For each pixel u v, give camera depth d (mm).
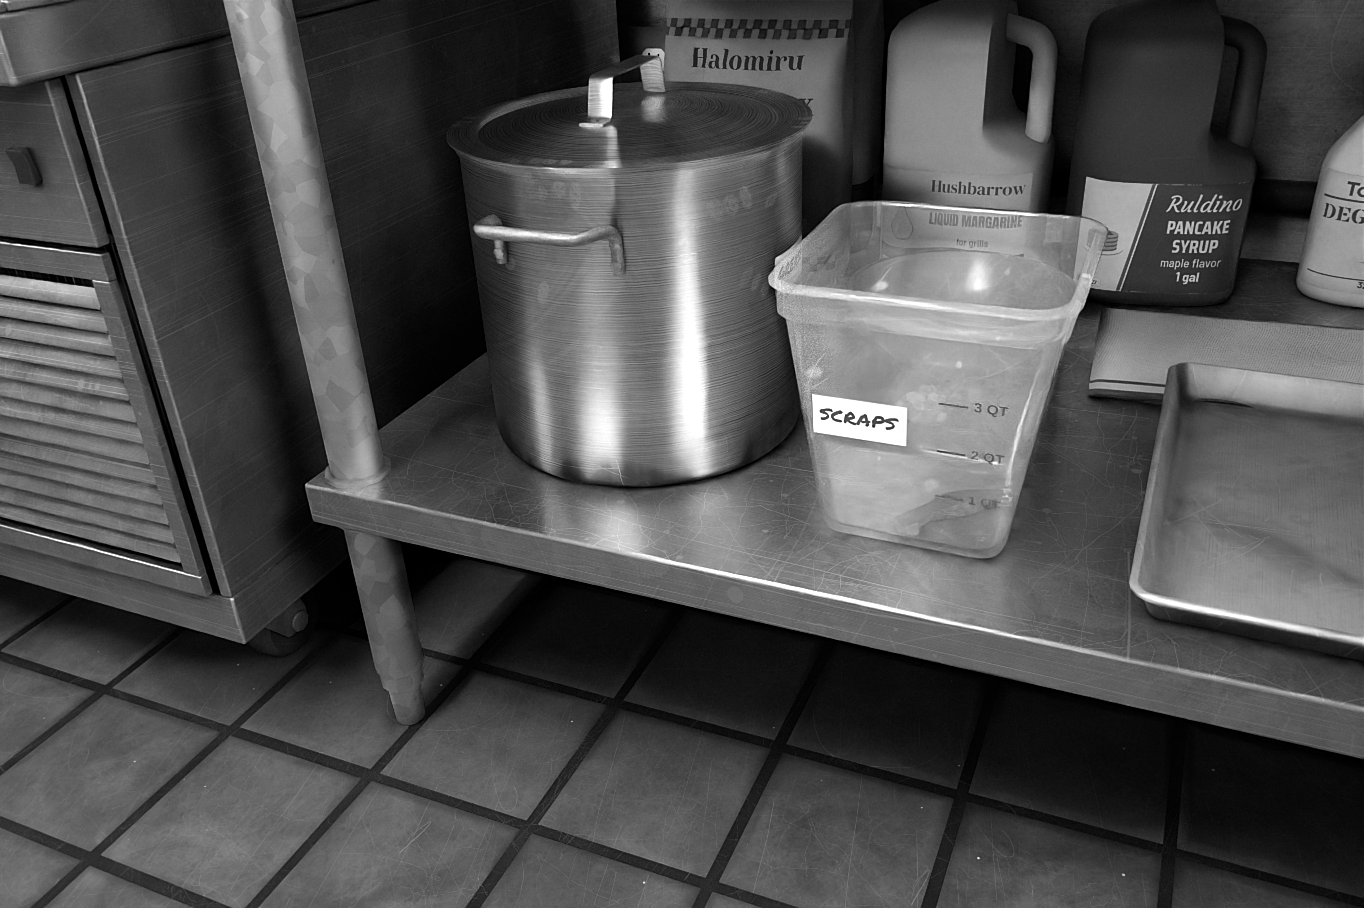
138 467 882
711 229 754
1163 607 665
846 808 892
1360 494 781
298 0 885
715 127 779
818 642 1072
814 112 1088
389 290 1044
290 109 735
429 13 1033
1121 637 669
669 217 740
